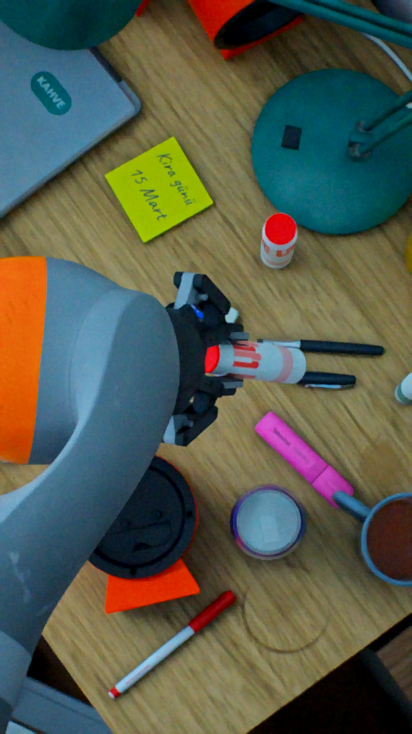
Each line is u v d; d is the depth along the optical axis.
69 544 0.866
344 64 1.434
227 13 1.313
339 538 1.382
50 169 1.403
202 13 1.339
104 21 1.063
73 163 1.426
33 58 1.416
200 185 1.413
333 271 1.411
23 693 1.891
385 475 1.387
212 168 1.424
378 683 2.006
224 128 1.428
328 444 1.392
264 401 1.397
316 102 1.406
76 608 1.377
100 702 1.367
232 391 1.207
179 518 1.349
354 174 1.396
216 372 1.203
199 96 1.432
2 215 1.407
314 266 1.411
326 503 1.386
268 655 1.370
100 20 1.059
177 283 1.131
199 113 1.430
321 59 1.435
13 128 1.408
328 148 1.398
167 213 1.410
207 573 1.380
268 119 1.407
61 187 1.424
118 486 0.883
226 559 1.381
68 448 0.859
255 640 1.372
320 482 1.372
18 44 1.418
